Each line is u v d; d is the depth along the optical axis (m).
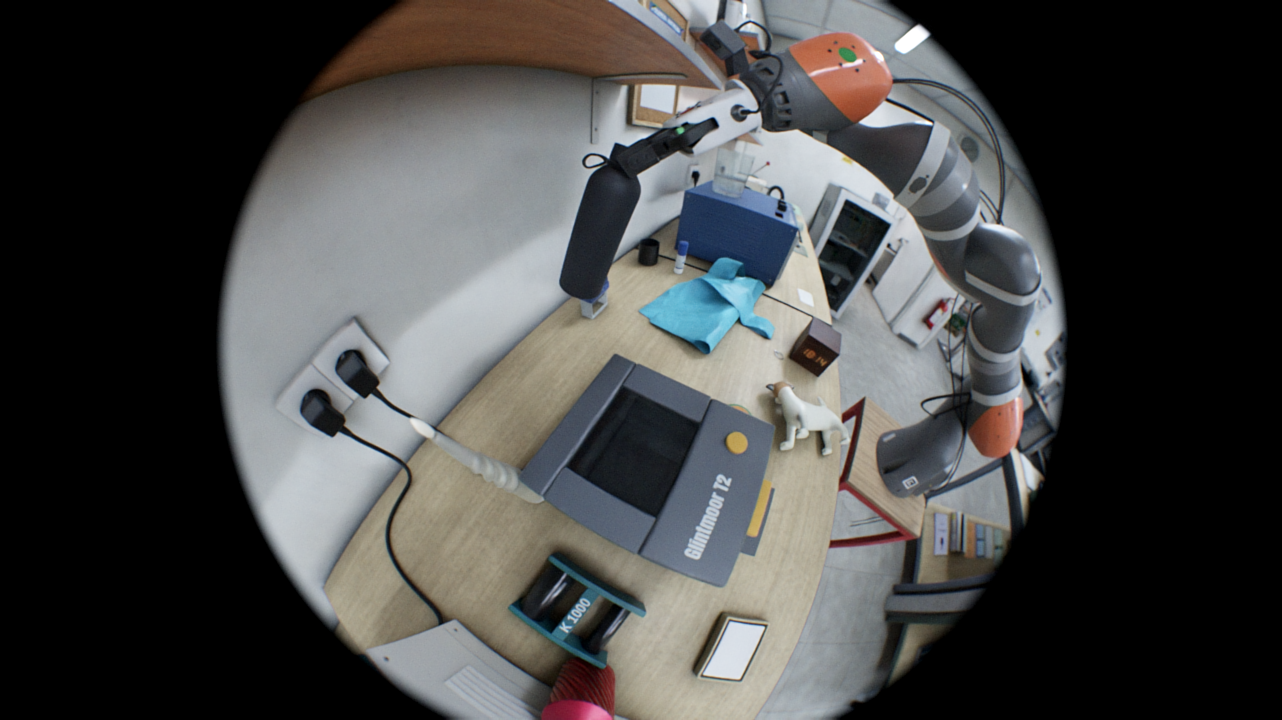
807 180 1.787
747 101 0.161
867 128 0.175
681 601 0.201
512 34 0.087
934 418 0.345
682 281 0.653
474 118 0.183
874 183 1.400
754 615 0.179
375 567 0.132
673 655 0.145
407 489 0.236
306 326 0.104
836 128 0.178
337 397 0.147
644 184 0.650
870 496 0.415
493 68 0.150
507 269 0.374
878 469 0.463
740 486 0.185
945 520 0.558
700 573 0.135
